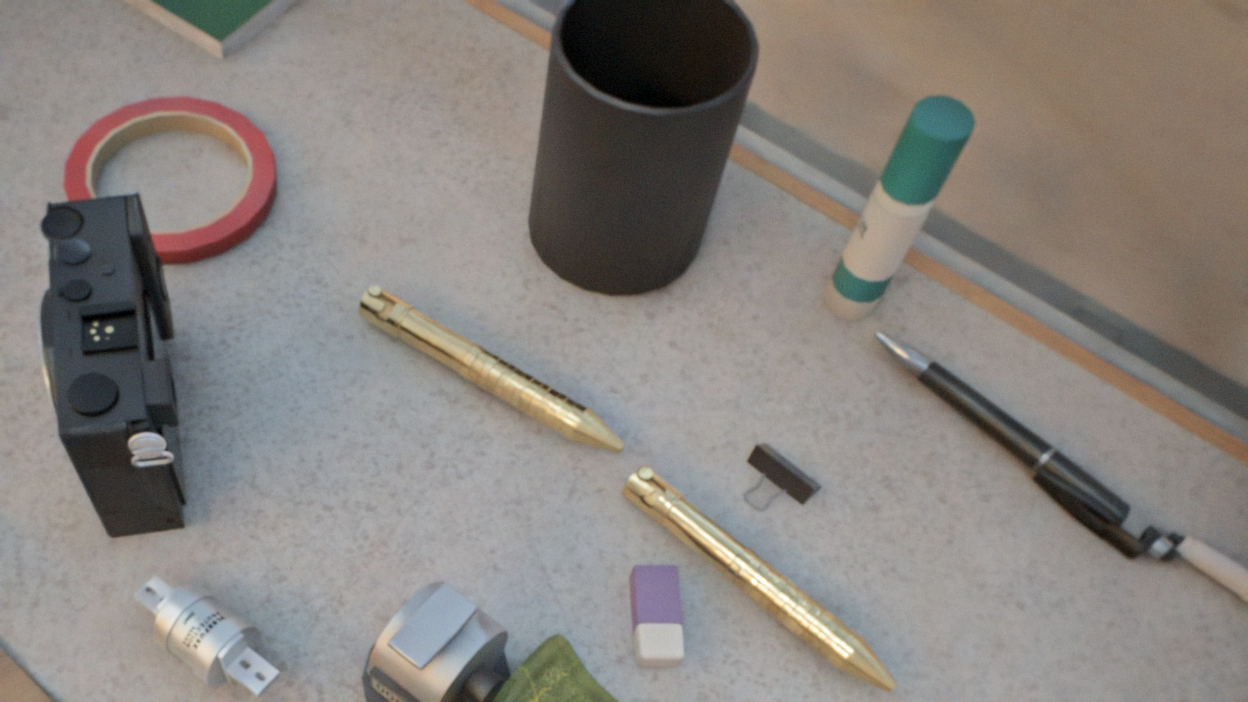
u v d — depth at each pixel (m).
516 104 0.565
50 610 0.449
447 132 0.556
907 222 0.461
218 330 0.505
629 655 0.448
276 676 0.423
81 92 0.560
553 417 0.475
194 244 0.513
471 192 0.541
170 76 0.566
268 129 0.554
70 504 0.469
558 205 0.487
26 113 0.554
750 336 0.512
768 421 0.494
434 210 0.536
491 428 0.489
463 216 0.535
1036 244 0.652
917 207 0.455
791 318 0.516
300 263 0.522
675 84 0.496
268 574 0.458
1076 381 0.506
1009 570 0.468
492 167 0.548
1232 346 0.620
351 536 0.466
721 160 0.466
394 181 0.543
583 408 0.474
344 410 0.490
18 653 0.442
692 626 0.454
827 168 0.707
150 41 0.576
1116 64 0.557
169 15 0.572
